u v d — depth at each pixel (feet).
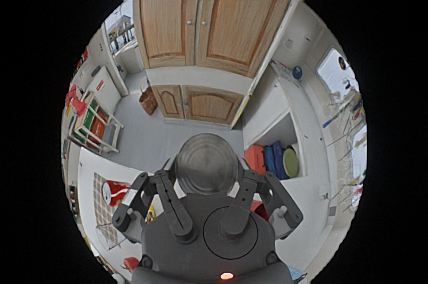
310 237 0.699
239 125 4.778
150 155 3.614
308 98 2.273
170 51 1.542
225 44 1.468
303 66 2.180
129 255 0.369
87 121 1.544
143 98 3.631
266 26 0.878
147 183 0.233
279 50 2.230
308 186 1.055
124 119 3.848
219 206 0.183
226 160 0.356
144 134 3.838
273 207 0.202
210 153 0.356
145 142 3.737
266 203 0.243
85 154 0.540
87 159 0.546
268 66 2.455
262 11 0.585
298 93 2.028
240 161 0.355
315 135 1.567
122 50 2.952
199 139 0.361
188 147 0.356
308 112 1.823
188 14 0.810
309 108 1.958
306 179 1.089
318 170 1.227
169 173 0.291
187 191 0.338
